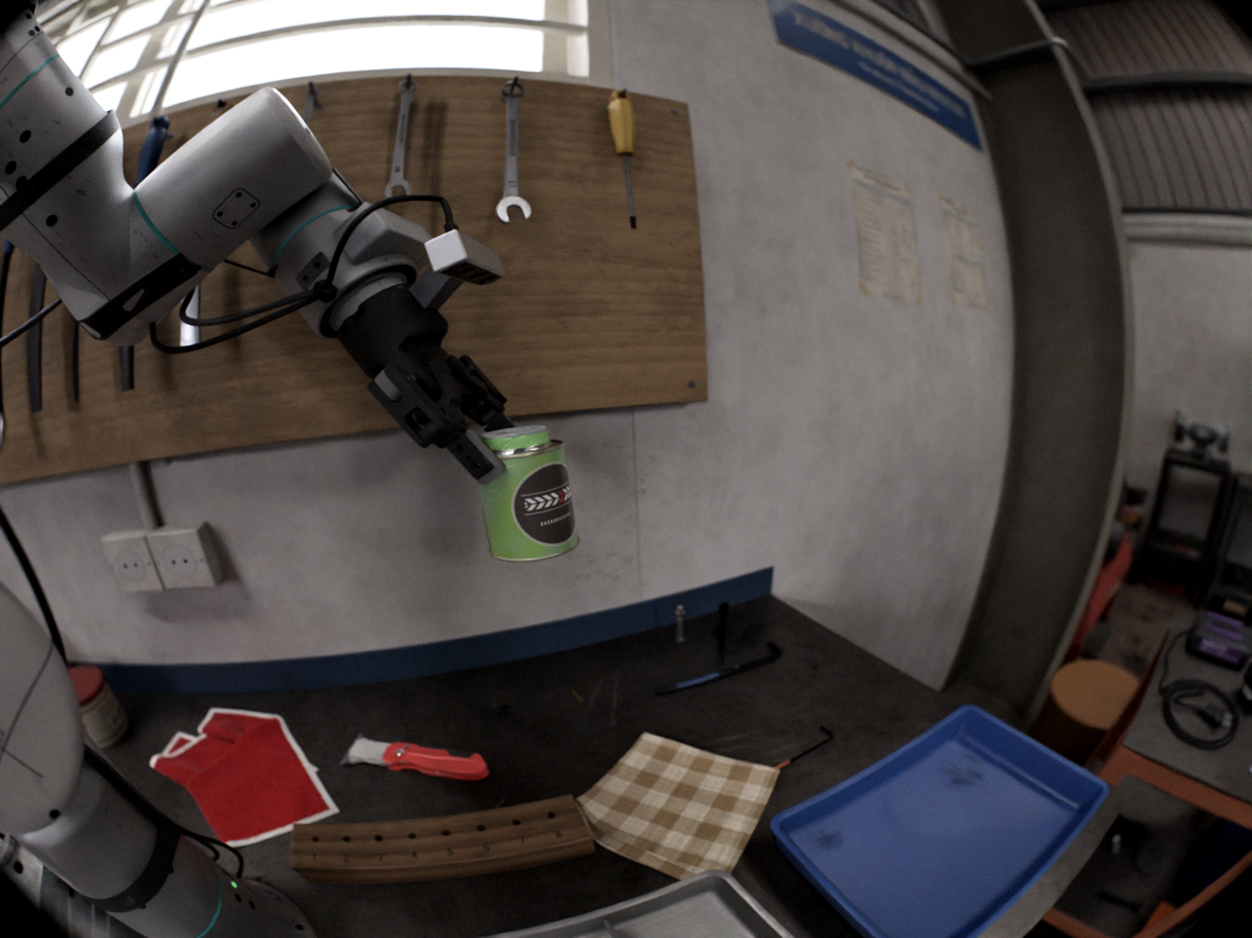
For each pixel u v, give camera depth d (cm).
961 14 74.4
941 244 84.8
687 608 73.4
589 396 56.3
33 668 5.7
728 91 58.5
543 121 46.4
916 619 108.5
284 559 48.8
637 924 22.0
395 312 29.7
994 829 23.5
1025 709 101.1
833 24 62.5
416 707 51.3
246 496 45.7
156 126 23.9
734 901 22.7
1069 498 101.1
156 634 41.3
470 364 39.1
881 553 93.2
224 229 20.6
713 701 53.1
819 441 78.2
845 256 73.4
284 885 19.5
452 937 19.0
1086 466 95.2
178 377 36.7
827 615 90.1
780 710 49.9
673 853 29.8
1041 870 14.2
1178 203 116.9
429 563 56.6
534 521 32.7
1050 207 87.1
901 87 72.7
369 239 26.6
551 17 51.7
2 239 16.9
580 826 31.0
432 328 31.5
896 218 77.3
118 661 38.0
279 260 27.2
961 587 117.3
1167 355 156.3
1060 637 100.6
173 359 36.0
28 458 26.9
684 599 72.8
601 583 66.9
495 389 40.1
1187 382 145.5
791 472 76.9
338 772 37.4
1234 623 26.7
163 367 35.6
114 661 37.6
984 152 90.4
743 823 32.8
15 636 5.3
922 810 29.4
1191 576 142.6
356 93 36.7
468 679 58.3
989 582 125.1
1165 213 127.7
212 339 23.0
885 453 86.7
